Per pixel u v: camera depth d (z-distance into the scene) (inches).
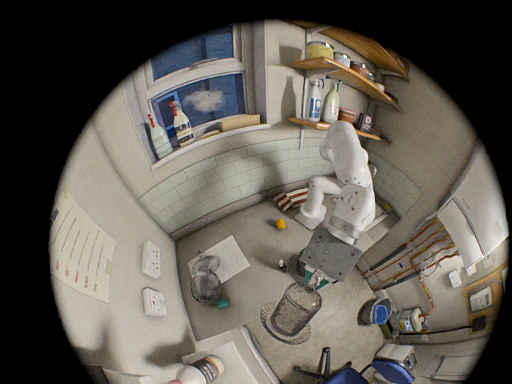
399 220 30.91
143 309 9.23
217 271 22.87
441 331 14.47
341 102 14.47
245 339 39.21
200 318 18.47
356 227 8.69
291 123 17.66
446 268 16.49
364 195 7.67
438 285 19.73
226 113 53.73
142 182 12.14
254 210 30.13
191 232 27.32
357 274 58.26
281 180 29.42
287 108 14.51
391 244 37.50
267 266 23.51
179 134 11.25
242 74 7.92
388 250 39.71
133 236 11.61
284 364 39.59
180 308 17.62
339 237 9.39
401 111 9.49
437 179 12.75
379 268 47.07
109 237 6.47
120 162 6.46
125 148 5.66
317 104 11.35
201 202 23.25
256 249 25.15
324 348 42.48
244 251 24.93
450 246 12.91
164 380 5.16
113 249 6.99
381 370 15.43
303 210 26.14
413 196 22.51
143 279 11.57
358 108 15.98
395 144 19.06
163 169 13.45
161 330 10.42
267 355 41.63
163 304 12.40
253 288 21.55
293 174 29.39
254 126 15.40
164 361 7.38
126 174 8.75
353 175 8.43
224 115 54.46
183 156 14.11
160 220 19.85
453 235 9.81
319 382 31.27
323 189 19.81
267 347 43.42
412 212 25.10
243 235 26.71
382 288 45.04
